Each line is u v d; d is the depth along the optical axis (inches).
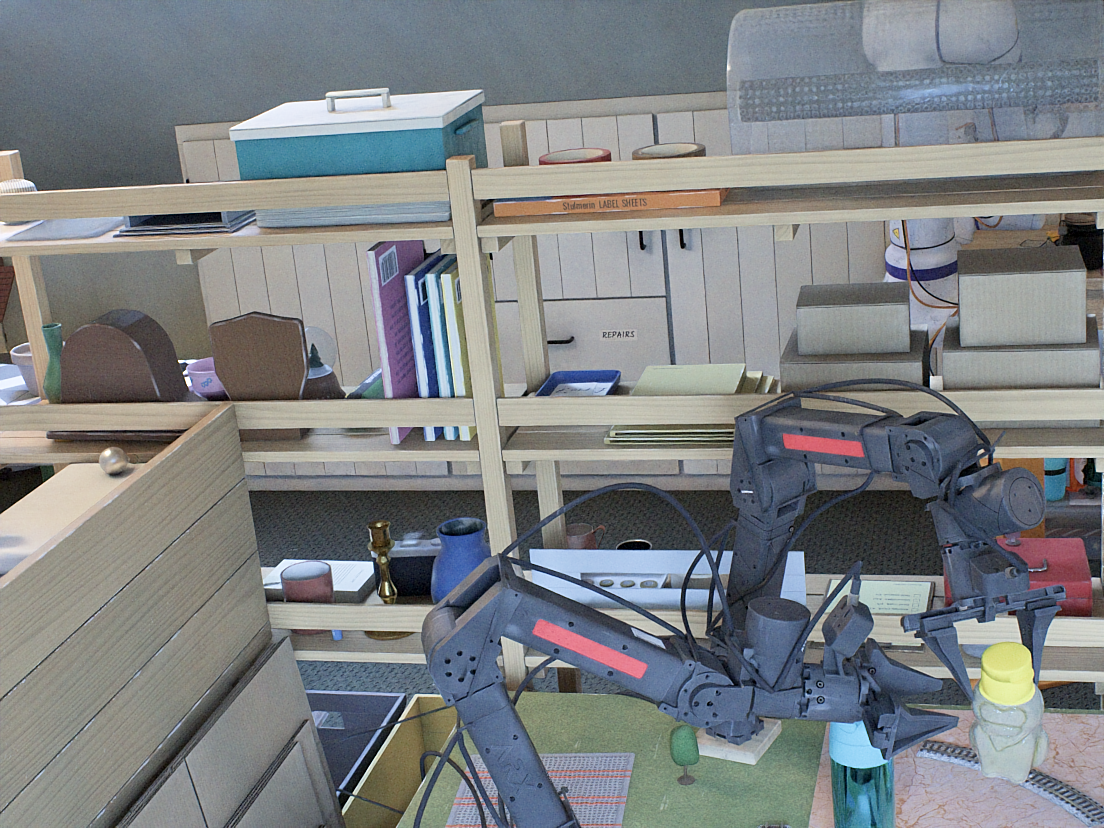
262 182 91.71
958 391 86.16
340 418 95.25
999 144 81.63
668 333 187.93
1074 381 87.11
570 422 91.89
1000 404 85.77
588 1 160.36
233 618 95.99
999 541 98.47
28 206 95.70
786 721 85.80
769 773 81.27
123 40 173.78
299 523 196.46
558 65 174.60
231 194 92.39
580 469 195.82
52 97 189.23
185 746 86.26
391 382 94.92
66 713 78.75
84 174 212.83
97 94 187.79
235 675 96.05
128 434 100.61
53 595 77.81
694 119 179.31
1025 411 85.57
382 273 93.78
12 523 90.47
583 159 89.84
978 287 87.31
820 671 66.49
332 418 95.37
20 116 195.14
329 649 100.70
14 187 101.78
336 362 199.01
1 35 174.02
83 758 80.15
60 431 102.24
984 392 85.77
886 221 177.87
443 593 99.46
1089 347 86.44
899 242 138.94
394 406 94.17
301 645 101.60
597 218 88.22
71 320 243.40
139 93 186.95
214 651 93.62
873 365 89.24
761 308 184.26
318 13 165.58
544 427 96.31
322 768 98.28
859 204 85.25
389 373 94.73
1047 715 83.64
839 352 90.71
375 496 202.37
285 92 184.75
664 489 194.97
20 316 236.73
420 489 202.73
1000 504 65.45
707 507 188.83
